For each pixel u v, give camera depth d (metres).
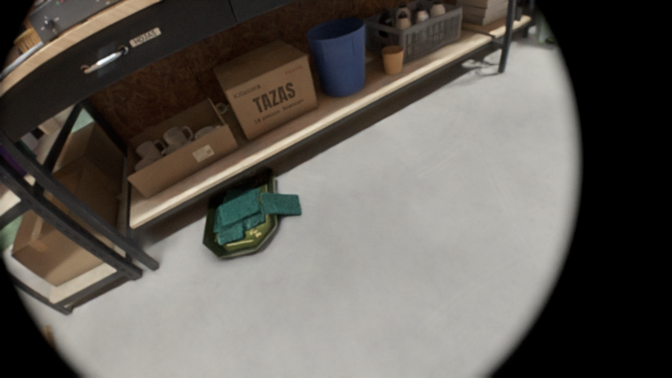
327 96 1.172
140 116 1.245
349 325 0.666
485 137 0.979
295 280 0.798
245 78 0.957
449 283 0.664
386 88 1.091
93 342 0.796
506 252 0.667
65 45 0.462
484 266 0.663
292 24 1.310
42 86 0.501
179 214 1.148
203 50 1.204
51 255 0.806
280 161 1.216
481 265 0.668
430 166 0.961
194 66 1.227
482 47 1.200
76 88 0.538
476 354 0.524
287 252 0.875
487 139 0.969
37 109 0.519
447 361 0.538
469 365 0.512
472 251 0.703
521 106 1.036
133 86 1.157
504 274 0.629
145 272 0.968
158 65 1.155
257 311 0.759
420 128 1.118
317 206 0.976
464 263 0.688
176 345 0.738
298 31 1.343
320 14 1.339
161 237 1.078
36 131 0.903
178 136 1.107
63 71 0.507
